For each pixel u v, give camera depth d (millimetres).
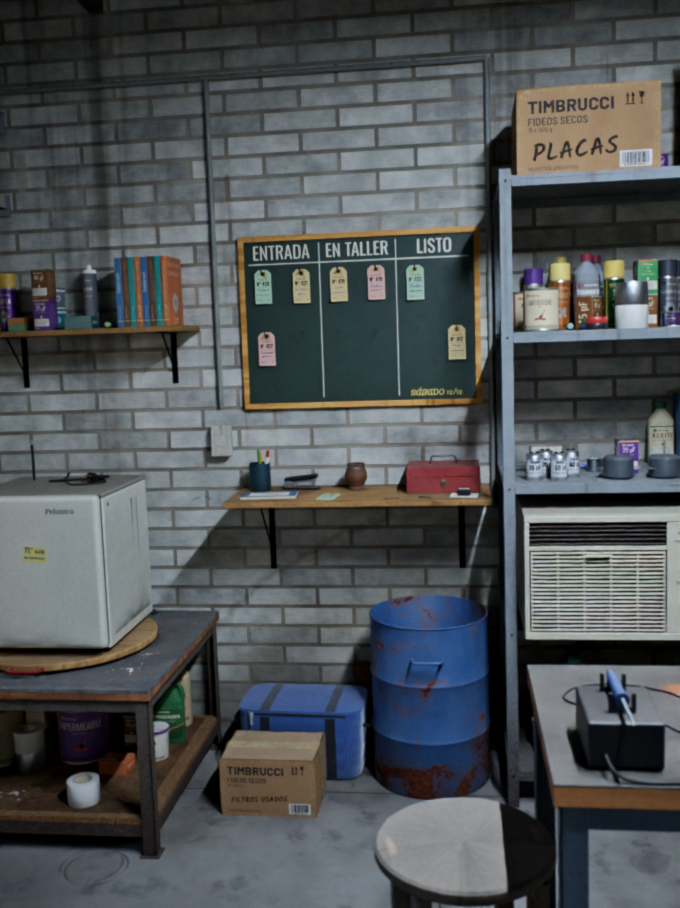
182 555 3515
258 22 3260
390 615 3339
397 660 3032
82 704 2737
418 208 3265
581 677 1747
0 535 2869
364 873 2640
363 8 3212
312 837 2842
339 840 2819
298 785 2951
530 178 2760
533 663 3399
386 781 3127
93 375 3477
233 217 3347
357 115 3255
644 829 1339
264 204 3329
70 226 3424
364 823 2914
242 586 3500
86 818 2777
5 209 3218
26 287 3470
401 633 3011
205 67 3299
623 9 3111
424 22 3193
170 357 3374
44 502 2839
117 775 3041
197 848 2801
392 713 3070
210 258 3374
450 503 3027
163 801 2856
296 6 3238
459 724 3032
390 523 3404
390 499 3076
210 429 3446
